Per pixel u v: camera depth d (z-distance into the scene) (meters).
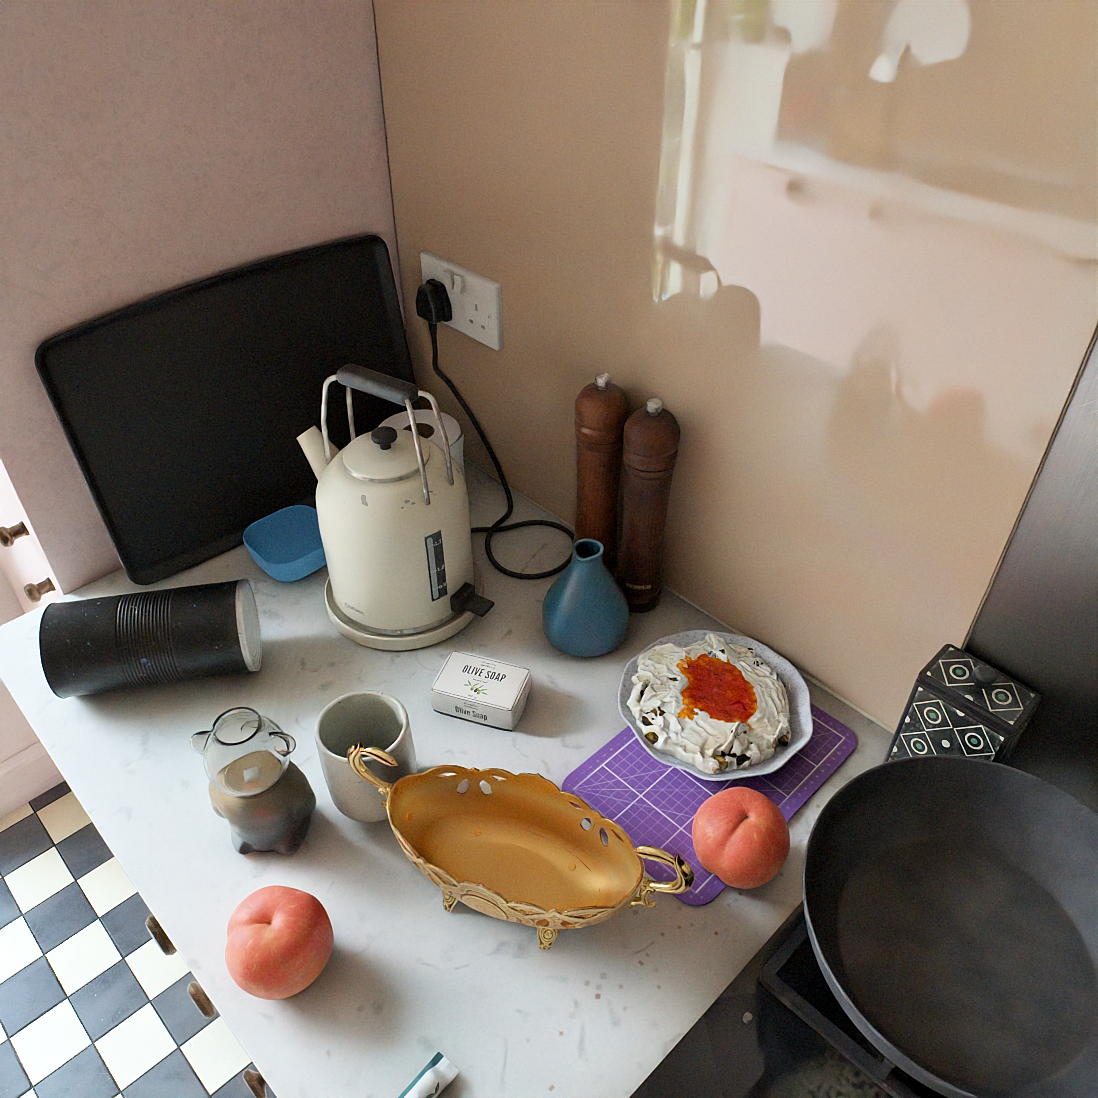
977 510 0.728
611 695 0.947
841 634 0.903
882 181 0.659
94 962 1.604
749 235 0.766
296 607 1.043
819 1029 0.672
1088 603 0.695
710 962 0.727
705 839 0.747
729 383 0.860
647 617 1.037
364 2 0.972
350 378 0.873
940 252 0.652
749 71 0.695
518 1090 0.651
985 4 0.554
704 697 0.905
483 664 0.931
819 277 0.736
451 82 0.945
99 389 0.954
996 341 0.652
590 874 0.751
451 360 1.190
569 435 1.079
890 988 0.657
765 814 0.748
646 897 0.695
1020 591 0.735
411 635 0.987
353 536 0.902
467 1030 0.684
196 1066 1.473
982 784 0.745
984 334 0.657
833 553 0.862
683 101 0.751
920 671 0.779
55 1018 1.525
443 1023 0.688
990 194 0.608
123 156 0.873
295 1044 0.673
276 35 0.922
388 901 0.766
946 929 0.692
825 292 0.738
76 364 0.929
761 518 0.911
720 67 0.712
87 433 0.961
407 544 0.907
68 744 0.887
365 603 0.960
